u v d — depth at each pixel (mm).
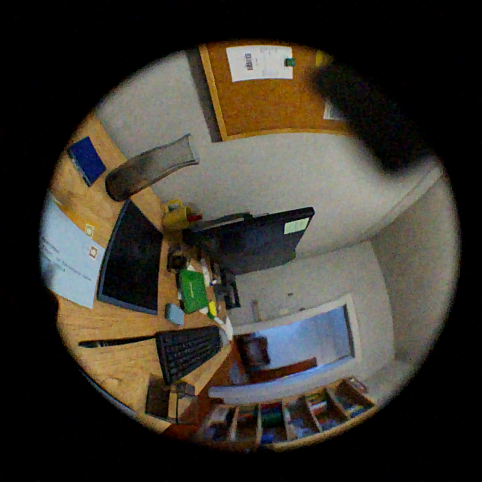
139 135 221
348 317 1506
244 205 615
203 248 375
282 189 561
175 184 417
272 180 504
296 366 3411
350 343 1399
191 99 190
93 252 149
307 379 1245
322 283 1718
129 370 135
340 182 559
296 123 283
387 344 1210
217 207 587
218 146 334
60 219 81
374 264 1707
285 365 3407
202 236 323
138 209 297
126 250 238
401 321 1148
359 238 1591
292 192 589
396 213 1071
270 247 476
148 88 122
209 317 625
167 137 262
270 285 1779
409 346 846
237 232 334
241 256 499
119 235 222
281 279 1793
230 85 172
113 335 145
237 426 772
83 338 82
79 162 99
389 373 846
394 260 1368
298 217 326
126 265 230
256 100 217
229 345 763
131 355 161
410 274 1074
